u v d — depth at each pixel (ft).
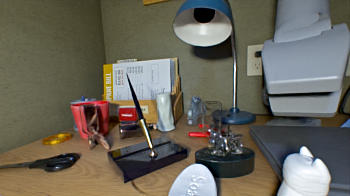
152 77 1.976
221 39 1.238
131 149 1.058
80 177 0.889
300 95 0.713
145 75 2.002
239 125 1.656
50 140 1.514
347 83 1.843
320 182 0.450
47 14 1.726
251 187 0.738
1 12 1.357
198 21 1.195
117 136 1.530
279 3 0.929
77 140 1.476
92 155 1.153
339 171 0.673
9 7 1.410
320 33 0.669
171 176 0.856
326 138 1.000
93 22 2.389
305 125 1.352
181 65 2.332
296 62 0.612
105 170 0.947
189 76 2.324
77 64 2.099
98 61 2.489
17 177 0.927
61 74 1.874
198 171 0.710
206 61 2.228
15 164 1.036
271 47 0.730
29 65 1.549
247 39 2.049
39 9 1.649
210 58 2.207
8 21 1.401
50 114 1.741
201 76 2.277
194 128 1.645
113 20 2.523
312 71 0.568
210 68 2.227
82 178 0.879
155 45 2.395
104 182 0.834
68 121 1.957
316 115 0.665
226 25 1.195
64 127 1.903
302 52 0.621
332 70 0.536
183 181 0.670
